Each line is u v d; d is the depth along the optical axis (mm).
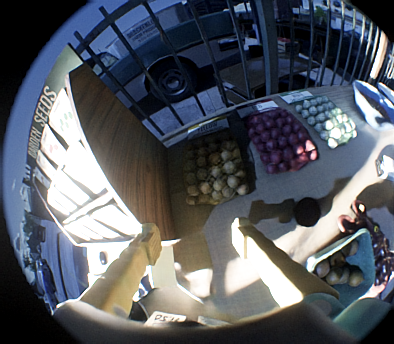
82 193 173
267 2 131
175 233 237
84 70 78
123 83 1182
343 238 133
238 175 229
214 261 200
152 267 148
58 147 123
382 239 80
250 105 313
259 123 246
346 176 184
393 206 105
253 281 169
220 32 956
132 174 179
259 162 252
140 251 75
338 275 98
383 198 128
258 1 136
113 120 154
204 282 187
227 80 991
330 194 185
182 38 942
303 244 170
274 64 381
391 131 149
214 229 224
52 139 106
